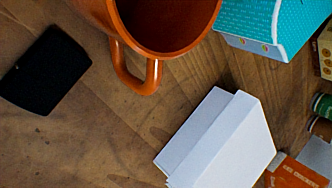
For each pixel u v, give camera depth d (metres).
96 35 0.185
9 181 0.188
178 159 0.280
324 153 0.874
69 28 0.170
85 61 0.175
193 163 0.261
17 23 0.149
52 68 0.161
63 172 0.218
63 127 0.199
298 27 0.228
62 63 0.164
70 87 0.175
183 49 0.133
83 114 0.206
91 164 0.235
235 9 0.221
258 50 0.258
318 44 0.453
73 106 0.197
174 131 0.301
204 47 0.272
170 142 0.299
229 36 0.269
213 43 0.280
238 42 0.271
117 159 0.256
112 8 0.096
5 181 0.186
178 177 0.260
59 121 0.194
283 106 0.519
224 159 0.272
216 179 0.281
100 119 0.220
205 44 0.271
